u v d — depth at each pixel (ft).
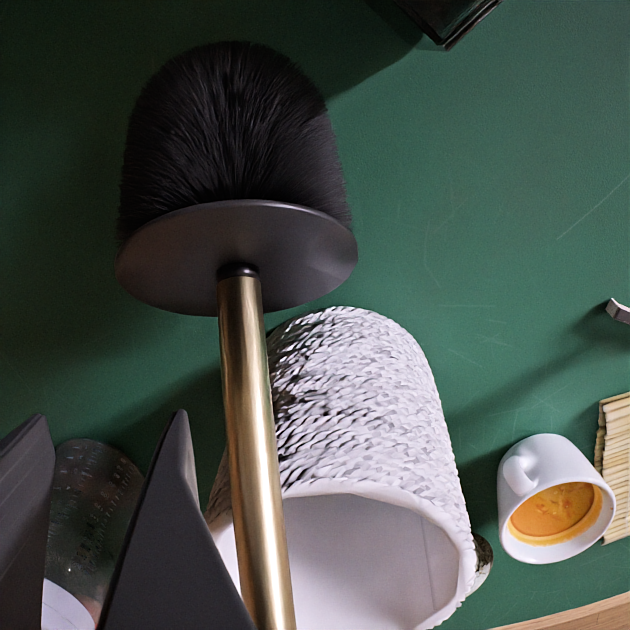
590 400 0.964
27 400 1.023
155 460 0.338
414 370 0.796
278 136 0.568
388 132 0.786
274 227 0.540
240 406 0.540
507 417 0.985
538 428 0.994
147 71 0.760
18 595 0.326
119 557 0.247
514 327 0.908
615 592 1.218
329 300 0.903
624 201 0.807
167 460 0.334
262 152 0.549
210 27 0.732
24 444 0.370
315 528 0.846
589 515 0.926
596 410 0.973
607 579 1.191
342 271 0.650
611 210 0.814
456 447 1.018
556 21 0.701
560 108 0.755
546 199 0.815
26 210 0.857
